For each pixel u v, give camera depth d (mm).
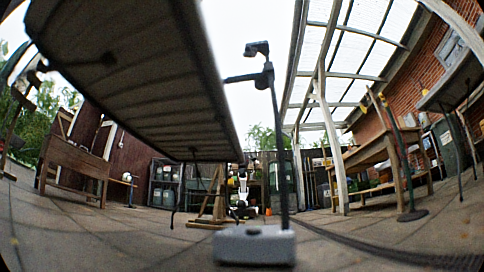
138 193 2970
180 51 395
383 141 1035
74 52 270
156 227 1092
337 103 3190
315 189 3465
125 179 2415
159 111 714
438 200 415
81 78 396
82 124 1876
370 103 3018
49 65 118
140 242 601
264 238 504
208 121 818
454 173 603
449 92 333
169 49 398
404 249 238
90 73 393
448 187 465
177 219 1846
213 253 510
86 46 278
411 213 483
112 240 475
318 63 1990
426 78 1295
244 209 2398
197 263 497
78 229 379
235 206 2917
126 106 645
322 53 1799
